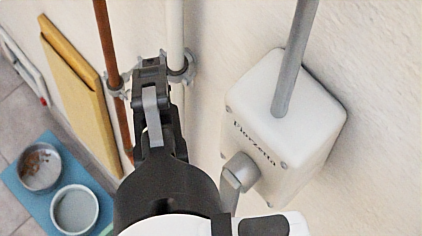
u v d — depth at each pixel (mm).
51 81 1644
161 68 474
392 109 509
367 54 490
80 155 1889
